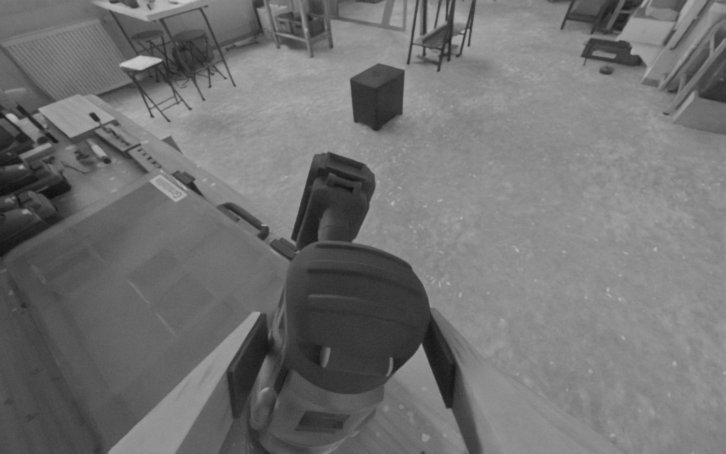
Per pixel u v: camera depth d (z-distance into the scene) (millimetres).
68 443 337
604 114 2263
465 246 1511
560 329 1210
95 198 623
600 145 2010
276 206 1780
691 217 1559
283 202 1800
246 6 3773
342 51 3452
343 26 4091
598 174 1818
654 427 983
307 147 2178
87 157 729
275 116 2511
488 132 2184
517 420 64
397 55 3280
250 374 93
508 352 1162
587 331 1200
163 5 2325
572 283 1344
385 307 88
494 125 2242
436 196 1765
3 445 339
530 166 1902
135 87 3054
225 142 2282
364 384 90
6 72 2482
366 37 3735
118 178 665
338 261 95
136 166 692
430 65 3050
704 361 1105
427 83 2777
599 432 982
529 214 1632
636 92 2460
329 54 3409
